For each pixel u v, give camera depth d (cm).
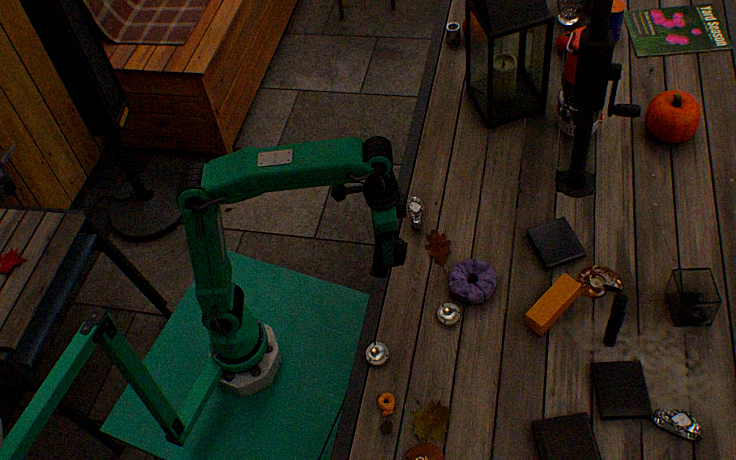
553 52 195.9
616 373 132.5
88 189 294.1
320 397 158.5
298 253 259.4
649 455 124.3
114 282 261.4
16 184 246.2
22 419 105.7
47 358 243.9
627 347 137.7
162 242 270.9
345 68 324.0
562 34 193.3
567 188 164.4
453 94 190.0
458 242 158.7
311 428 154.2
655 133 168.4
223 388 161.5
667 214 156.5
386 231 126.3
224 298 139.7
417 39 331.0
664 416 124.4
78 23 220.7
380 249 135.9
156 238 272.5
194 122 280.7
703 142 168.5
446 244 158.4
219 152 289.9
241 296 149.8
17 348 191.1
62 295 200.7
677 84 182.0
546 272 150.8
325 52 333.3
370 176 122.1
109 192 291.6
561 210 160.8
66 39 216.5
